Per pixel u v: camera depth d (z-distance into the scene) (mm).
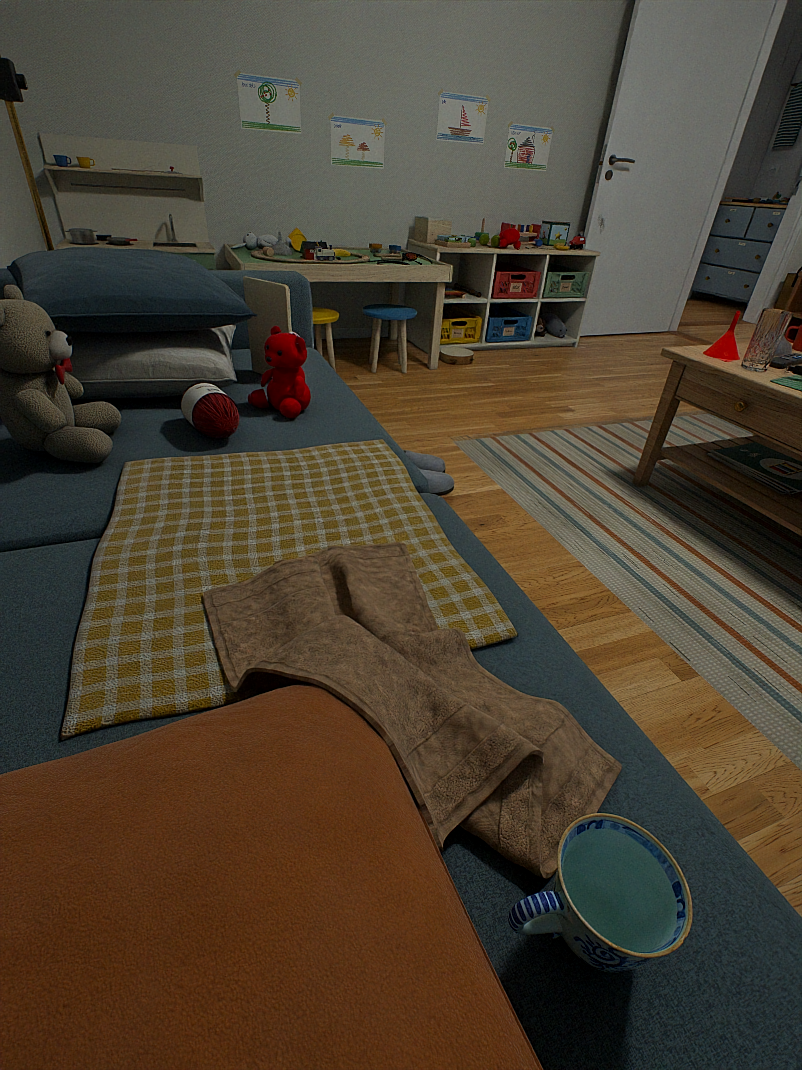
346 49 2547
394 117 2766
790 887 777
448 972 235
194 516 723
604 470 1907
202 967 215
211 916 229
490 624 576
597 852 354
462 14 2634
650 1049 301
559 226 3202
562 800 406
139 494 761
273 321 1161
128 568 621
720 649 1175
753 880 384
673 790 438
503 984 320
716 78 3068
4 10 2104
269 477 828
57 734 442
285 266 2292
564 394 2618
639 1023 310
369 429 1036
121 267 974
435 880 271
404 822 297
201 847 252
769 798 892
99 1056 190
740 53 3044
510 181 3147
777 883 781
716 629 1230
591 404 2516
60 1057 189
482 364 2979
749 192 5055
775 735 992
